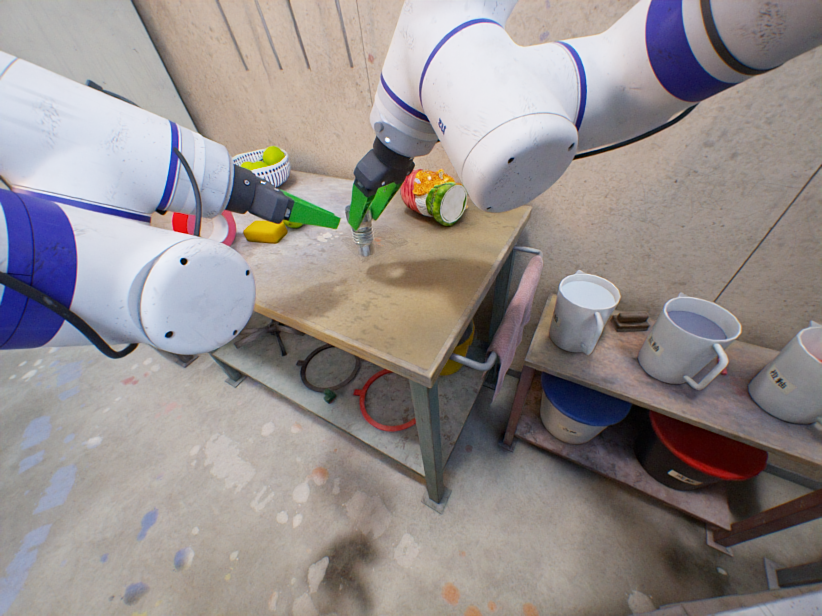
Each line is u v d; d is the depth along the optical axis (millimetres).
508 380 1373
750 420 664
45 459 1294
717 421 668
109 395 1501
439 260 699
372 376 1174
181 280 236
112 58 1070
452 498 1064
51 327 189
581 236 851
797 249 649
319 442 1245
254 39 960
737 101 562
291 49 921
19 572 1019
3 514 1153
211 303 262
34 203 186
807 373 583
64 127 273
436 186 748
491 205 295
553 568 913
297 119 1074
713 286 770
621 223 782
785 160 579
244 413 1368
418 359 508
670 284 816
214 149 367
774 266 686
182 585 959
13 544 1079
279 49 940
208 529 1061
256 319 1474
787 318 736
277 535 1031
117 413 1424
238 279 280
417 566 943
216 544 1028
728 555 901
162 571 988
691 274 777
